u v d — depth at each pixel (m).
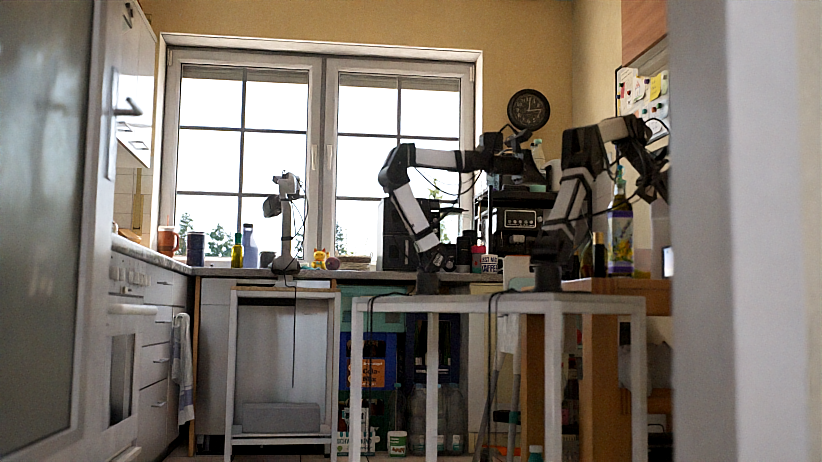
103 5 1.577
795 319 0.775
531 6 4.757
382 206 4.141
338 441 3.803
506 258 3.311
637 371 1.866
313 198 4.671
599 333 2.081
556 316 1.724
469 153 2.390
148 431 2.936
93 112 1.546
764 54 0.799
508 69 4.701
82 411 1.503
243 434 3.407
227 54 4.690
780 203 0.785
